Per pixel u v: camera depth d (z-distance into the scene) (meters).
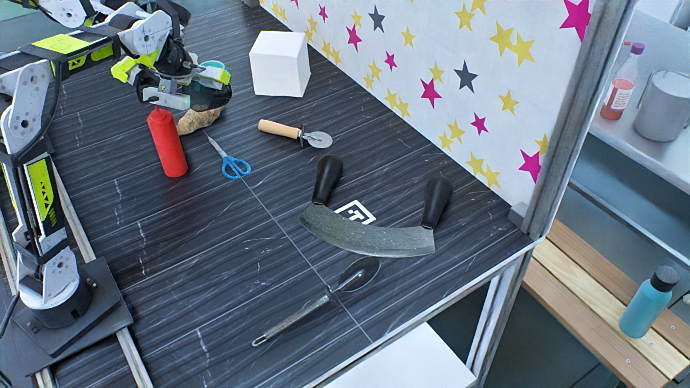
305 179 1.284
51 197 0.842
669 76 1.498
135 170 1.310
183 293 1.055
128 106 1.497
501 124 1.137
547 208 1.074
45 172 0.817
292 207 1.218
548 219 1.115
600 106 1.670
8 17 3.691
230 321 1.010
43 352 0.938
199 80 1.057
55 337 0.942
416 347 1.647
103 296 1.002
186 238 1.155
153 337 0.987
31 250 0.893
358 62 1.522
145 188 1.265
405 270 1.091
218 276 1.084
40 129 0.740
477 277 1.078
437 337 1.671
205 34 1.782
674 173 1.455
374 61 1.450
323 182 1.215
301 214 1.187
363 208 1.215
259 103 1.504
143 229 1.174
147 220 1.193
